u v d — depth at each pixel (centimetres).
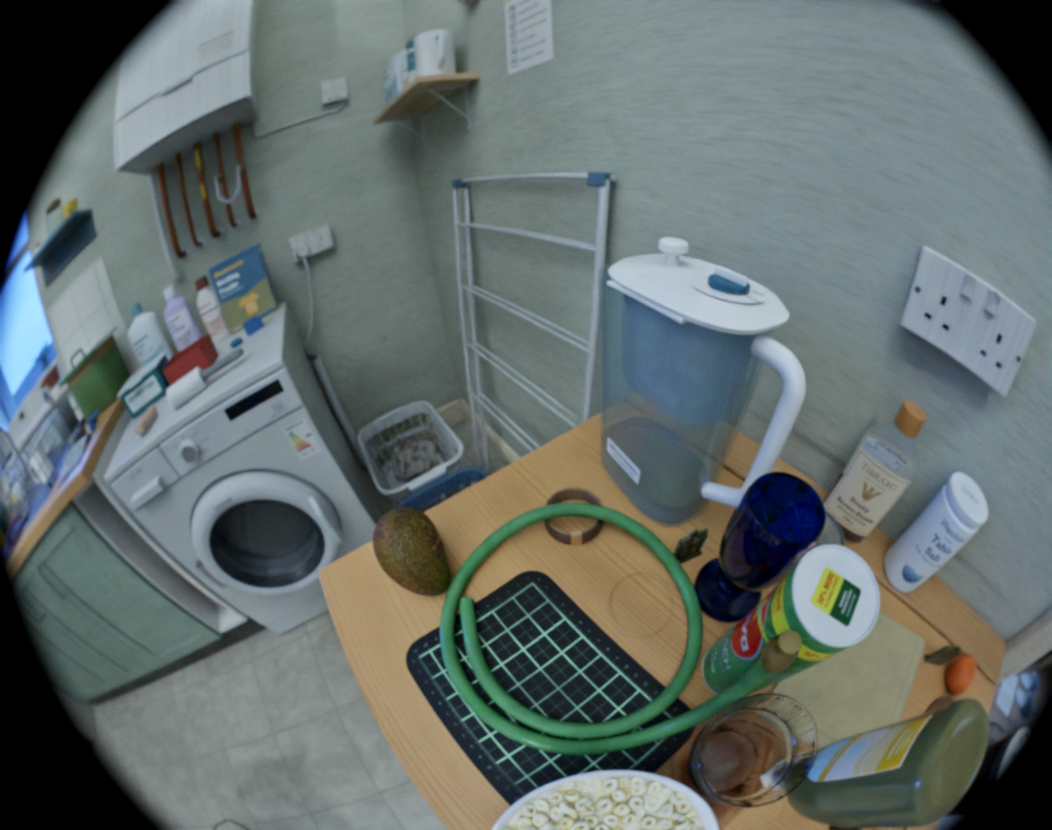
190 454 48.0
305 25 39.7
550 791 15.7
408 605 32.7
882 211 20.5
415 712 23.9
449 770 19.7
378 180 94.5
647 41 27.5
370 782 54.5
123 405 48.4
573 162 50.7
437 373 152.3
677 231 43.4
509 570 36.1
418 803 52.0
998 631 13.5
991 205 8.9
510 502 43.1
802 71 17.5
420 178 100.8
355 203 94.3
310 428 69.3
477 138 66.6
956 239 14.6
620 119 39.2
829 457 38.4
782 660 13.2
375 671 26.7
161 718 37.9
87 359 33.7
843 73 14.1
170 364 54.9
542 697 25.5
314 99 62.4
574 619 31.4
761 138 26.8
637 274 26.9
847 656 22.9
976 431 18.9
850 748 9.3
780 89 21.0
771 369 41.6
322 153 76.5
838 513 33.2
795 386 21.1
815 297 32.1
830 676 21.9
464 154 73.9
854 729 16.4
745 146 29.0
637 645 29.0
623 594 33.3
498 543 36.9
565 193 56.1
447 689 25.8
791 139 24.2
